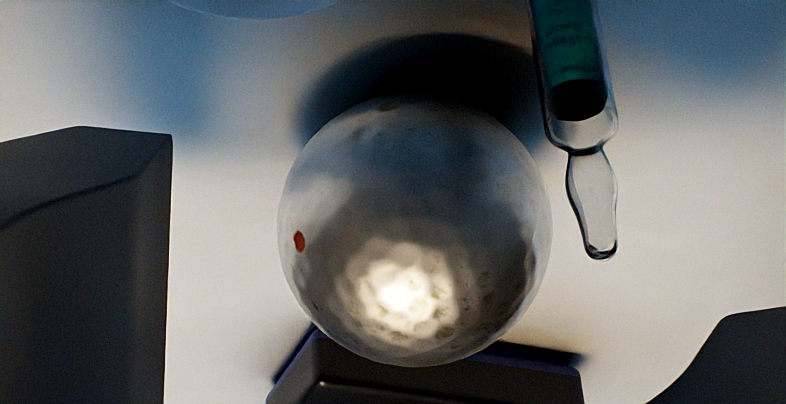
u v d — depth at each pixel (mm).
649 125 244
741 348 129
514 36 224
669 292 290
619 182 257
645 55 229
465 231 207
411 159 209
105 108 233
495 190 210
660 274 284
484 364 297
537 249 216
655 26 223
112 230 151
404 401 287
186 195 253
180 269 273
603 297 290
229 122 237
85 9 213
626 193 260
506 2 217
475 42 224
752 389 121
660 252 277
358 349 219
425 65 228
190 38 220
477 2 217
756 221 270
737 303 295
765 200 265
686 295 291
